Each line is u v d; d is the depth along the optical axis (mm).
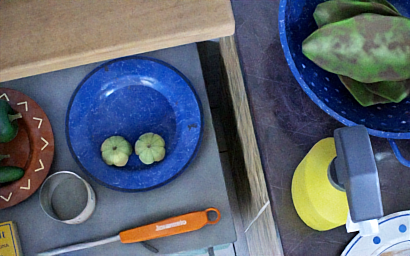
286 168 809
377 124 765
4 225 1106
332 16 770
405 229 776
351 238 794
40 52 399
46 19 403
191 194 1136
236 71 986
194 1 404
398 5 822
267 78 828
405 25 736
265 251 1117
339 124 817
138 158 1143
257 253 1328
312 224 764
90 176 1122
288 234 796
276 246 911
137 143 1113
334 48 758
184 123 1140
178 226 1106
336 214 664
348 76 749
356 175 562
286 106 822
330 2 761
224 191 1136
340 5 763
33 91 1169
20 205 1135
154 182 1121
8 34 402
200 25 401
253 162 1011
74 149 1131
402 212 779
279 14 726
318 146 680
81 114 1143
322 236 795
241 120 1075
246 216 1453
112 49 400
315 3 800
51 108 1163
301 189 713
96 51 400
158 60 1155
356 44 757
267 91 825
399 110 786
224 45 1110
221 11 402
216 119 1719
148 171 1127
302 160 748
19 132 1151
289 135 816
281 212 800
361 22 746
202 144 1150
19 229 1128
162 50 1179
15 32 402
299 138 815
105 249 1122
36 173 1125
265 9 843
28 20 403
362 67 754
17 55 399
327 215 670
